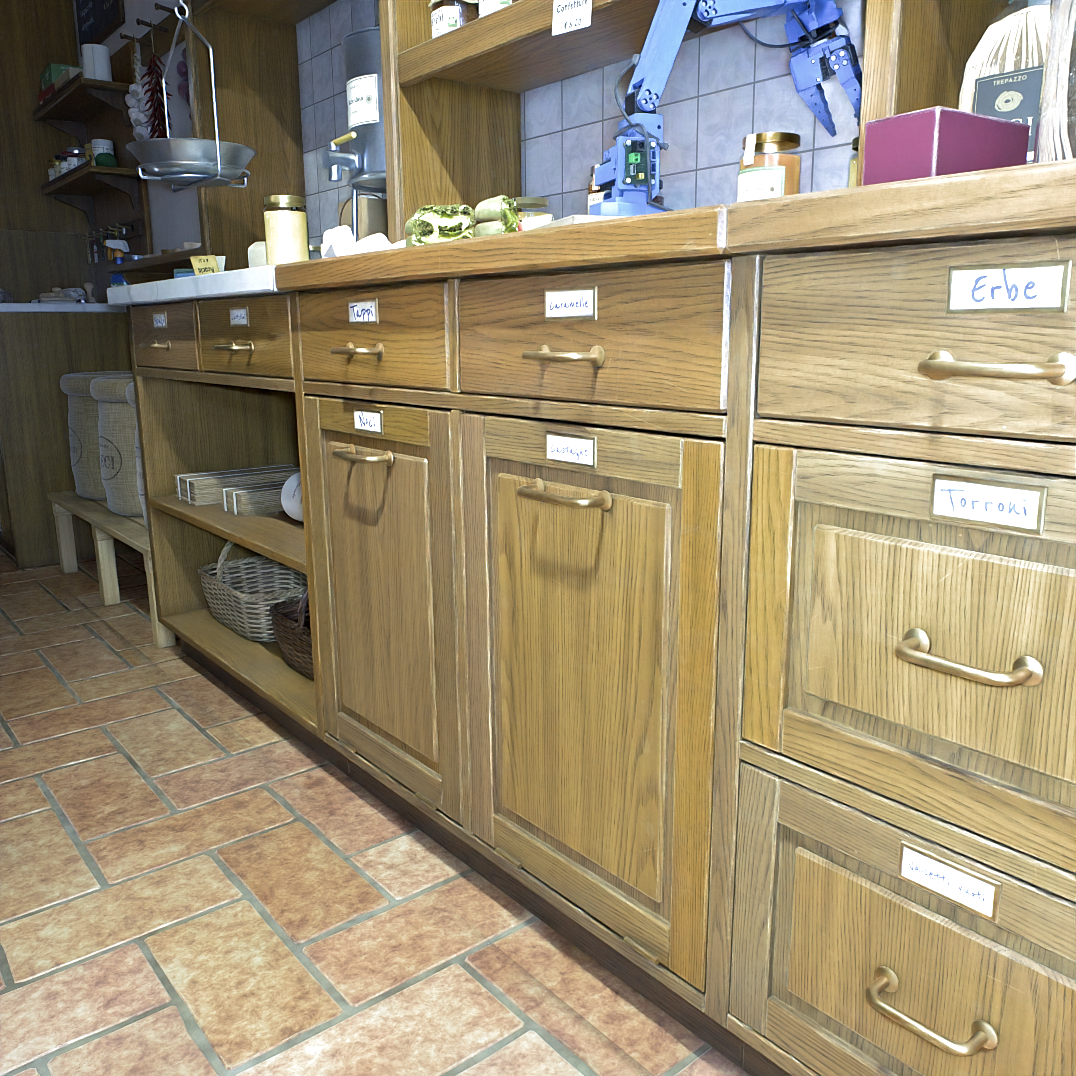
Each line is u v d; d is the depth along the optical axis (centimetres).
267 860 143.5
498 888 135.5
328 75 218.3
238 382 170.1
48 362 317.1
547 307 100.5
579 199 159.5
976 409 66.4
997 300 64.0
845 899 82.0
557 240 93.6
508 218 115.1
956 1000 74.8
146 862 143.0
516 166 169.2
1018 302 62.9
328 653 157.0
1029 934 69.0
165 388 221.5
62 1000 113.2
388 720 144.3
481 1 137.9
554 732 111.6
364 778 164.8
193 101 215.1
